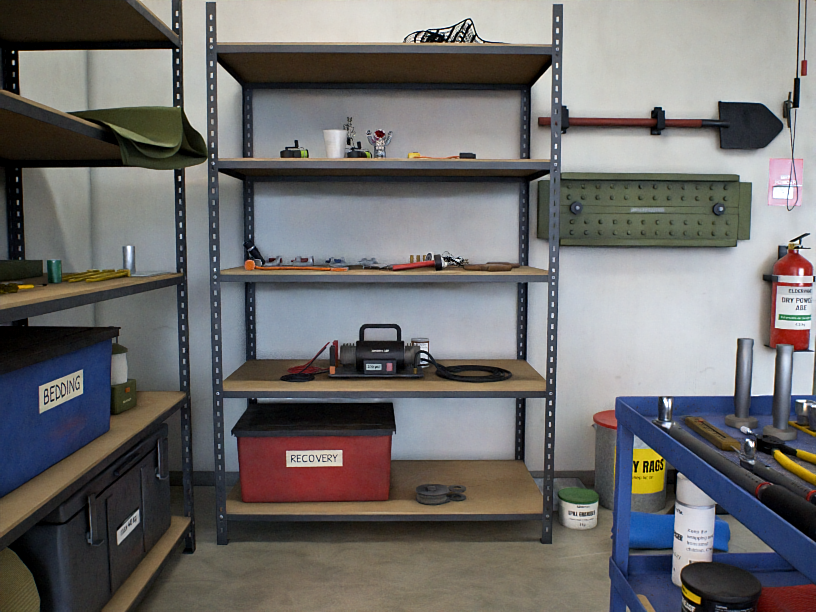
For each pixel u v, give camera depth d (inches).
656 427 41.14
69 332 67.74
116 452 67.84
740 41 113.23
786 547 27.01
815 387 119.59
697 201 113.24
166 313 115.79
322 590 83.50
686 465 36.71
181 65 87.84
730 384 118.39
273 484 98.50
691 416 47.80
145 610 78.38
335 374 100.68
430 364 112.26
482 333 116.92
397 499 100.48
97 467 63.40
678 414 49.22
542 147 114.31
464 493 102.89
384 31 112.24
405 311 116.39
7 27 80.98
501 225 115.35
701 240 112.82
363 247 115.32
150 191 113.95
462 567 89.55
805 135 114.78
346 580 86.02
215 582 85.17
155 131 75.08
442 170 104.49
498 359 116.96
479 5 112.10
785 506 29.55
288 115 113.21
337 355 106.47
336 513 95.76
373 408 108.90
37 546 62.06
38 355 57.21
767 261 116.58
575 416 118.45
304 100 113.03
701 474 34.87
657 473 106.62
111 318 115.72
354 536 98.88
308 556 92.51
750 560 50.38
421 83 112.68
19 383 55.42
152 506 83.88
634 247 116.02
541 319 116.86
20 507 51.87
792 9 112.88
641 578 49.55
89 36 85.35
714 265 116.50
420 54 94.90
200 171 113.79
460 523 103.52
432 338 116.86
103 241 114.56
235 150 113.58
